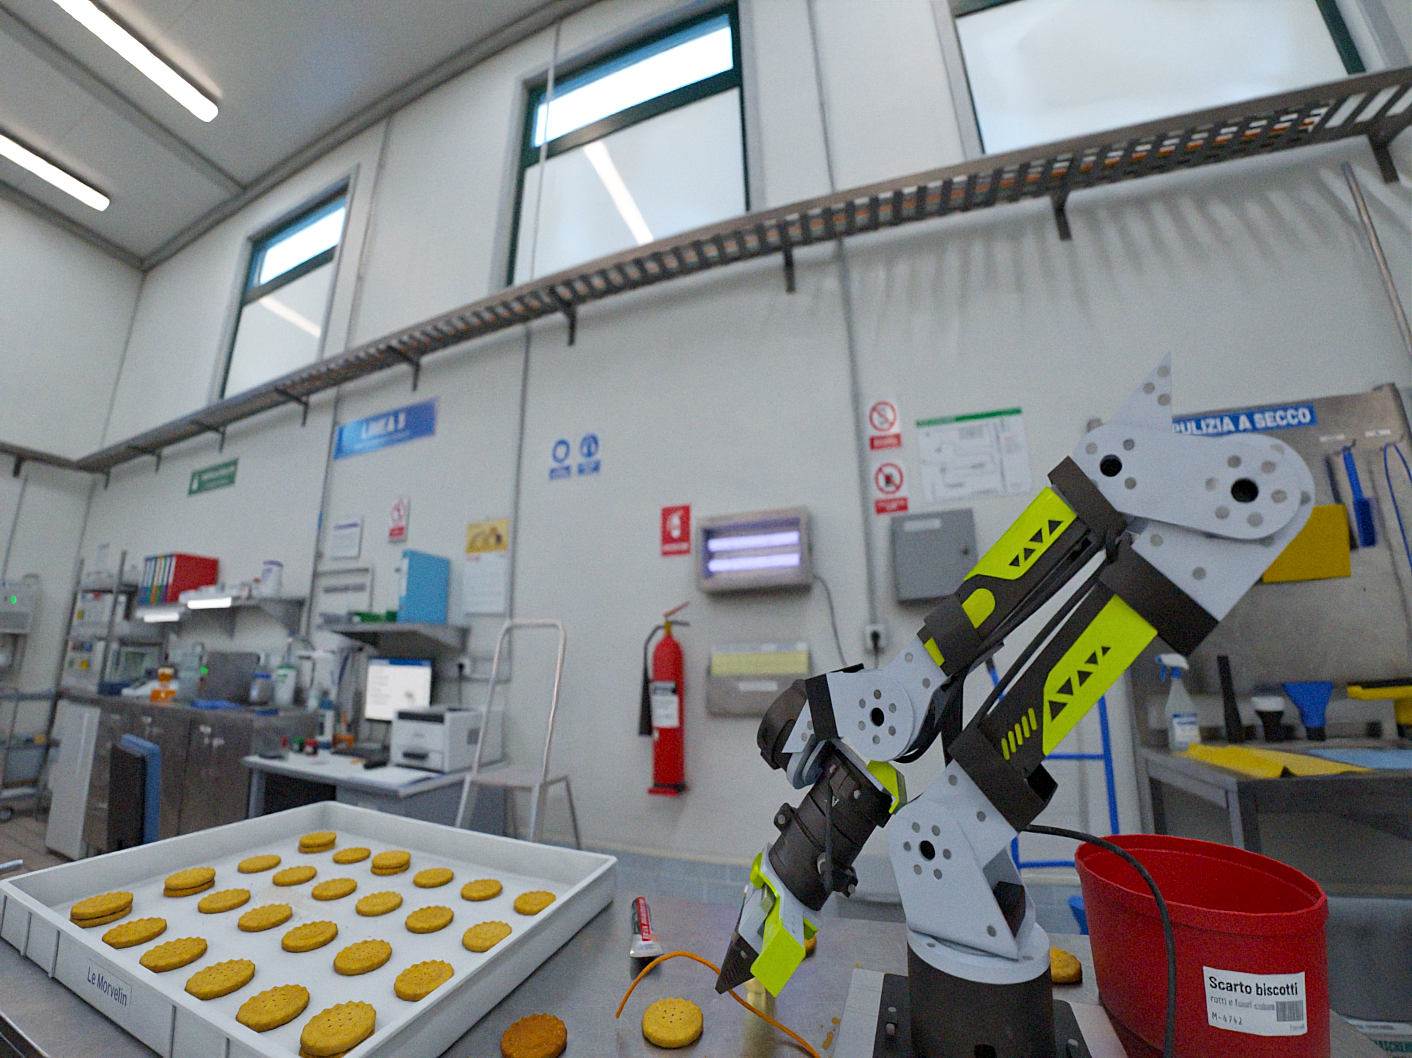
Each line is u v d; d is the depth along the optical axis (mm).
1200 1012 308
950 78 2208
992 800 300
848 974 455
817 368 2196
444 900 592
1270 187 1690
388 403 3127
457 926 533
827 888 322
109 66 3305
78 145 3833
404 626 2269
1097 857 446
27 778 4055
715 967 395
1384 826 1064
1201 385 1674
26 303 4242
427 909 550
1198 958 311
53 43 3112
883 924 542
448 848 720
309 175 4133
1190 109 1906
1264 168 1707
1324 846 1338
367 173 3773
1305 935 293
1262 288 1650
